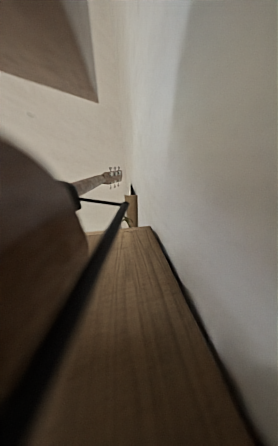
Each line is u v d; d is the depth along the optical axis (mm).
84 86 187
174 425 123
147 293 237
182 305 223
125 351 166
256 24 81
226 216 127
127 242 366
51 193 89
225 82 107
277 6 70
